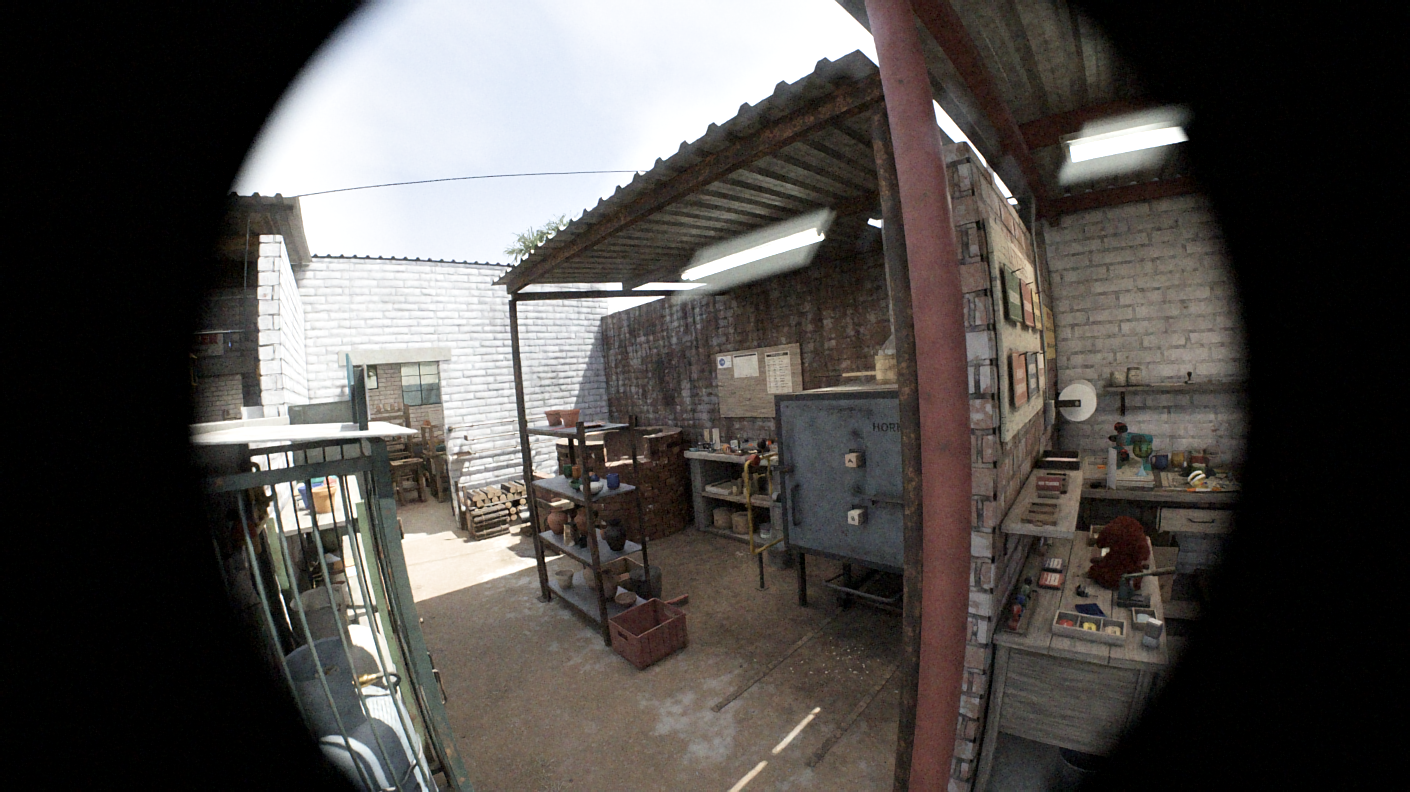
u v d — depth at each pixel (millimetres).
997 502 1113
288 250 3193
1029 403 1459
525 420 3131
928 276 483
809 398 2566
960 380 482
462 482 5110
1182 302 2050
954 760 1197
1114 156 1776
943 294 478
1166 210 2038
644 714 1937
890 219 1127
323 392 4022
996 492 1117
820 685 2058
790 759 1593
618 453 5484
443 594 3273
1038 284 1952
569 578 3081
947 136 1553
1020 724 1097
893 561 2269
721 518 4474
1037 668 1072
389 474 746
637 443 5494
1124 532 1214
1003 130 1171
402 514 5786
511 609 3048
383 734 755
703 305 5003
